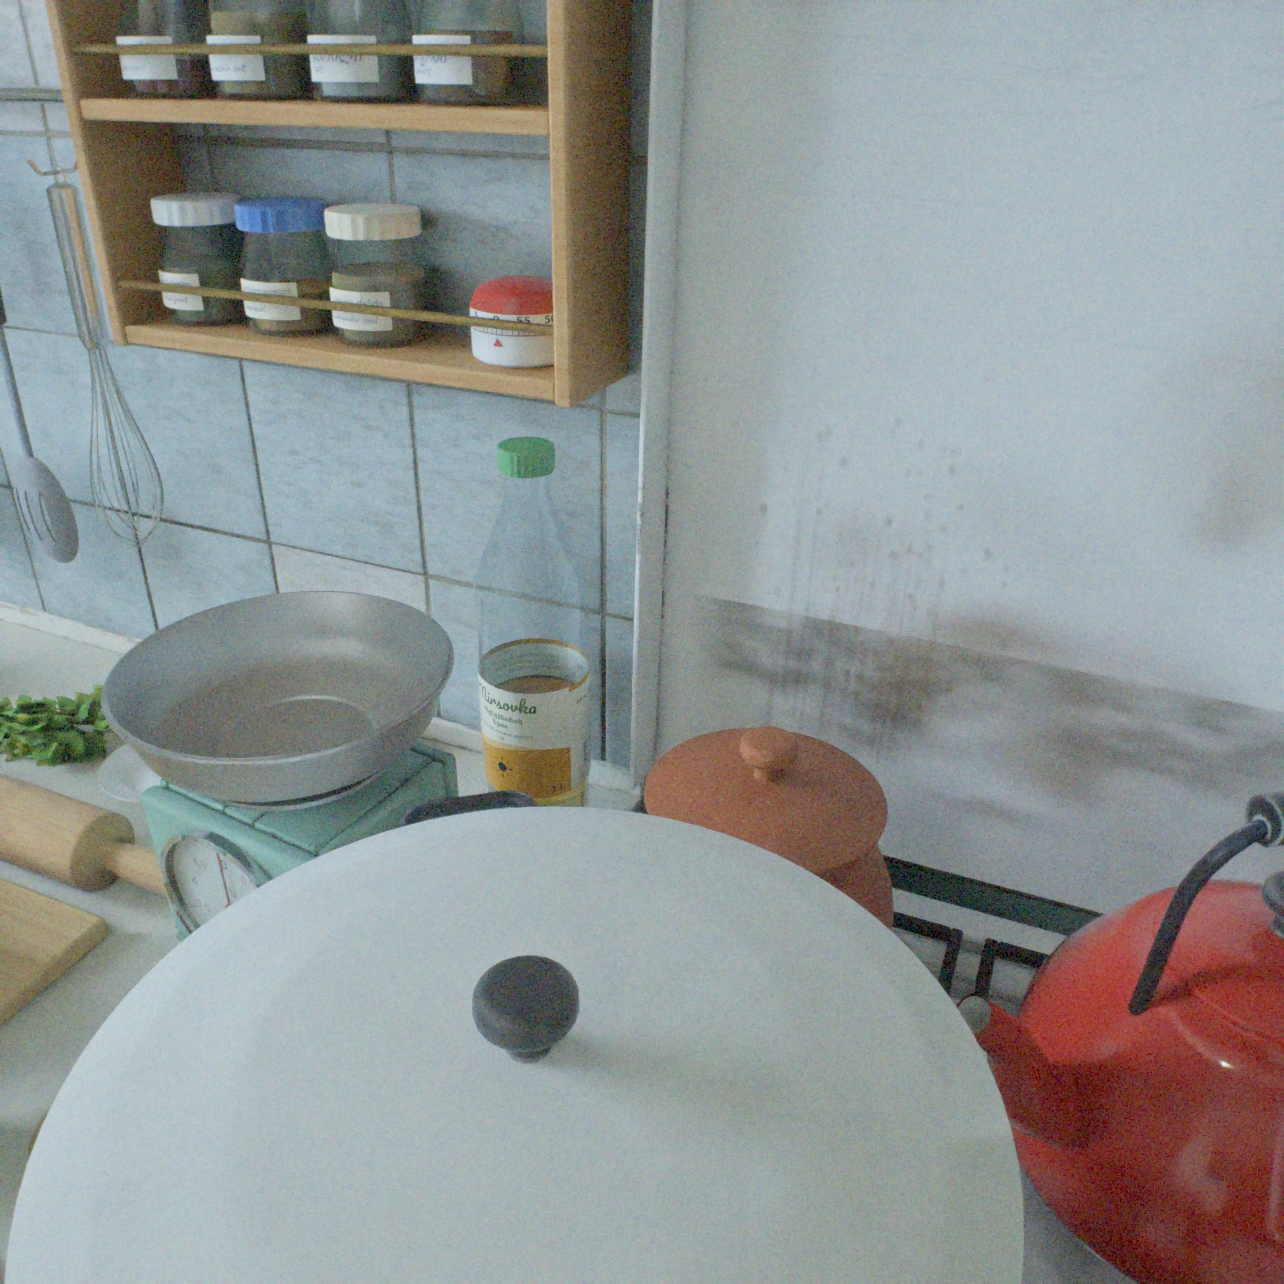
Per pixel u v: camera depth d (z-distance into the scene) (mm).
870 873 549
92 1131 294
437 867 384
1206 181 507
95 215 694
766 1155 280
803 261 597
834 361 614
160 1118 292
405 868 385
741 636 715
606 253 619
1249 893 492
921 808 715
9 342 894
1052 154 528
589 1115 286
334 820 607
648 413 634
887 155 558
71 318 853
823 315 606
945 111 539
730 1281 252
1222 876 651
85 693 896
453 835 408
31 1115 574
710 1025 316
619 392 691
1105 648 621
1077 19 500
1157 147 509
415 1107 288
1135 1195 452
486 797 463
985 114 532
